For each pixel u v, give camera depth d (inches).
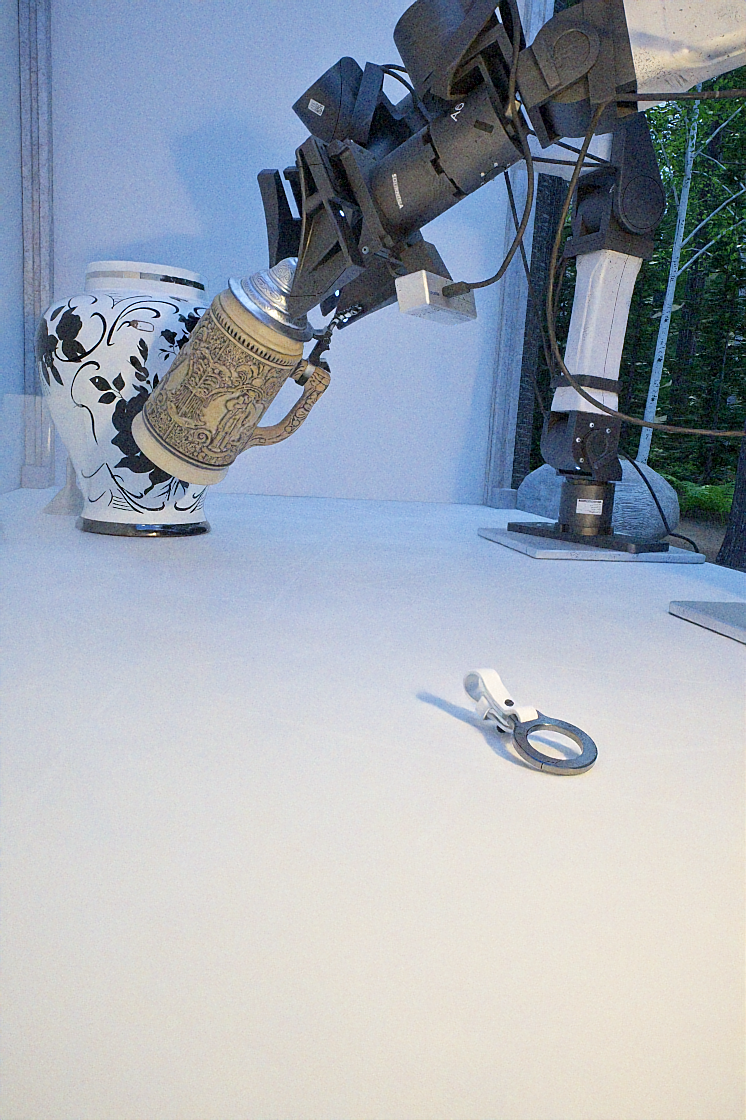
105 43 53.59
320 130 32.16
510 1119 6.21
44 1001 7.14
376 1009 7.25
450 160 23.59
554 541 38.67
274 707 14.76
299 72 56.01
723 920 8.98
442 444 61.81
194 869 9.30
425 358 60.57
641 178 35.95
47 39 51.80
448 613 23.48
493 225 60.03
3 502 44.80
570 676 17.87
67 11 52.94
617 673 18.34
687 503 442.66
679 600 27.72
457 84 23.57
